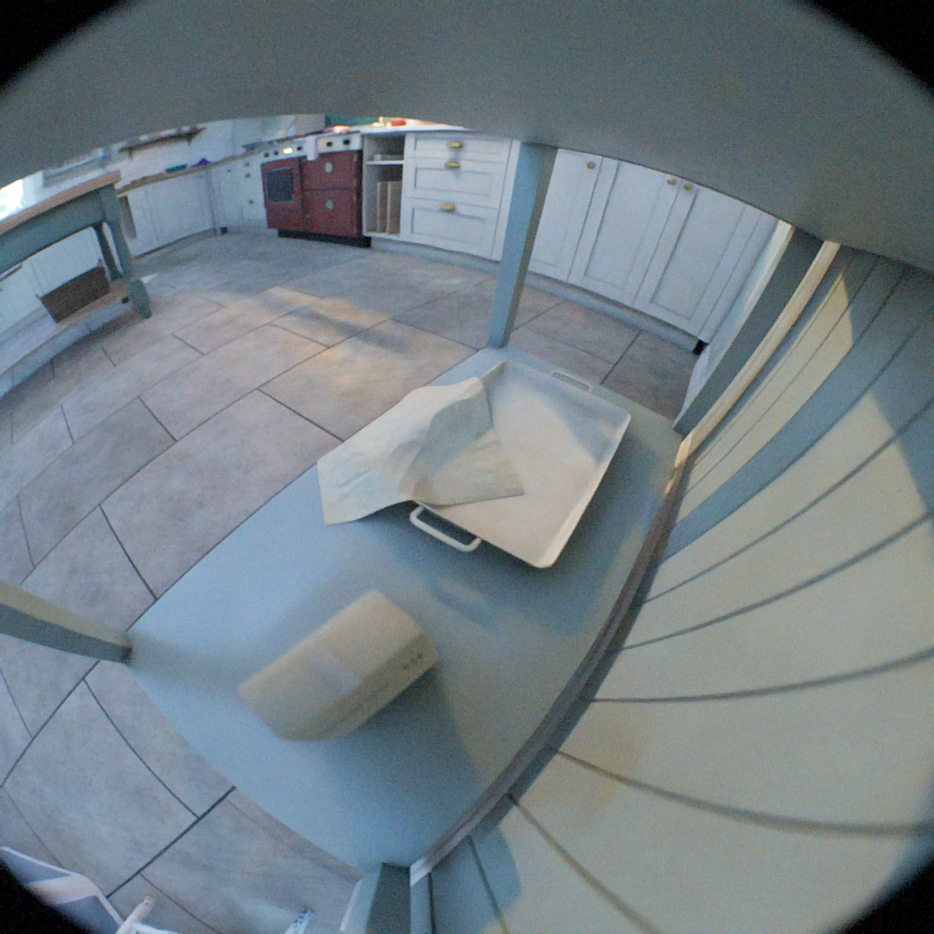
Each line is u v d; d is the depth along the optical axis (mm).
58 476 679
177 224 2076
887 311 164
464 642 407
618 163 921
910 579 90
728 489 432
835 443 220
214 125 1699
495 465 584
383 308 1357
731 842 69
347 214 1711
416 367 1096
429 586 450
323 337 1181
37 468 679
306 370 1048
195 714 289
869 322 196
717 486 480
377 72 84
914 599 81
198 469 771
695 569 390
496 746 323
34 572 490
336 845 213
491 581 463
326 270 1662
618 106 104
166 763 343
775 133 56
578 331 1390
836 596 144
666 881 69
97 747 304
